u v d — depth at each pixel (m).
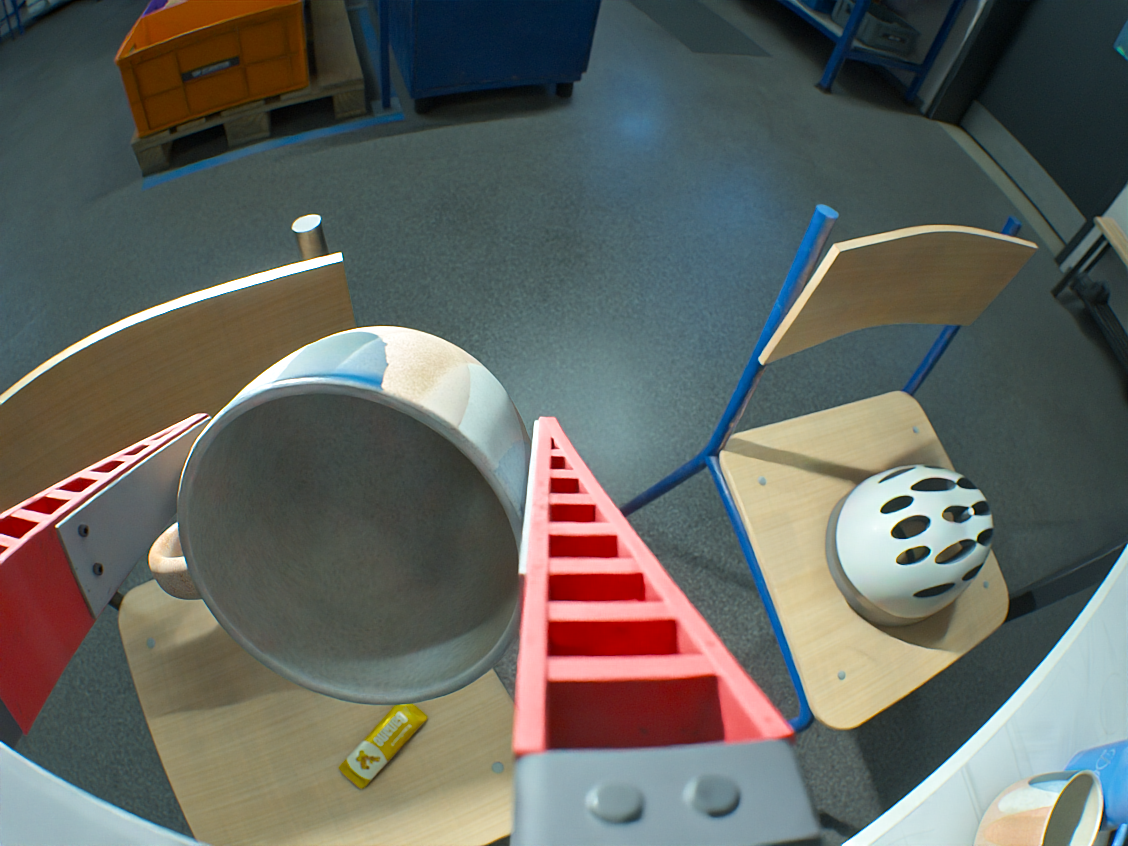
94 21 2.187
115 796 0.682
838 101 2.293
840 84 2.422
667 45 2.247
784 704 1.001
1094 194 1.909
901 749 0.967
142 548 0.106
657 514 1.162
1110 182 1.782
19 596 0.064
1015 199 2.290
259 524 0.164
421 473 0.197
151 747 0.760
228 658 0.507
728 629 1.064
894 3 2.335
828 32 2.236
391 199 1.487
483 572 0.183
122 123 1.585
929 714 1.010
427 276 1.369
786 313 0.543
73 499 0.086
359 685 0.142
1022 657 1.095
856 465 0.740
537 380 1.271
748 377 0.621
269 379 0.115
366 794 0.470
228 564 0.140
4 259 1.210
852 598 0.611
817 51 2.623
